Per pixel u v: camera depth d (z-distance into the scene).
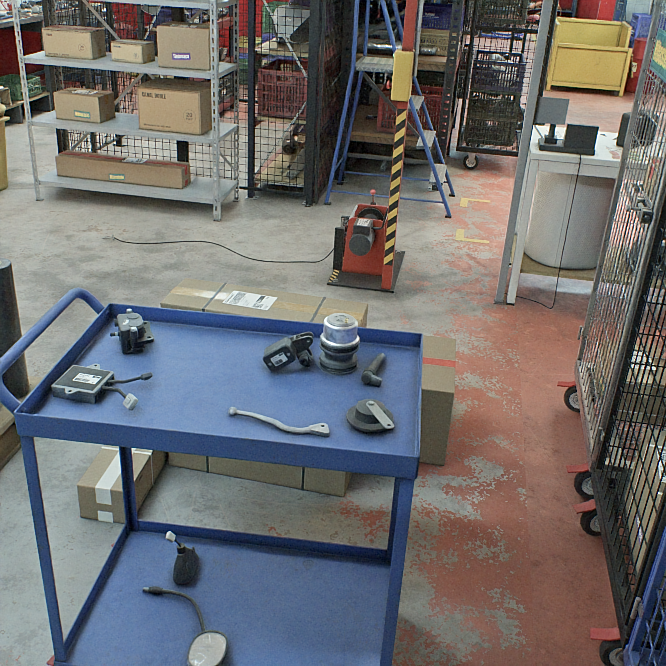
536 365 3.544
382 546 2.458
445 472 2.810
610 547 2.191
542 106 3.680
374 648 1.934
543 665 2.088
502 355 3.612
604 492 2.393
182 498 2.612
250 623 1.983
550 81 9.789
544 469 2.856
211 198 4.969
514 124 6.257
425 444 2.810
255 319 1.906
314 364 1.796
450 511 2.623
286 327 1.906
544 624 2.213
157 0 4.475
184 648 1.905
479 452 2.929
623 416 2.806
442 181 5.250
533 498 2.706
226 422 1.571
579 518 2.625
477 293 4.218
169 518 2.522
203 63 4.678
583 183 3.866
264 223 5.020
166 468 2.749
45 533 1.631
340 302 2.540
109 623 1.961
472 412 3.170
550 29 6.017
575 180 3.870
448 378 2.781
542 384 3.397
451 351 2.960
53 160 6.031
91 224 4.845
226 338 1.885
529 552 2.468
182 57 4.673
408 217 5.269
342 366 1.751
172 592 2.040
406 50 3.623
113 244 4.573
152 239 4.674
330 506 2.614
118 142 6.463
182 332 1.901
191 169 6.006
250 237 4.787
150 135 4.841
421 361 1.751
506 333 3.813
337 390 1.701
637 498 2.243
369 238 4.090
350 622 2.002
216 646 1.874
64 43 4.797
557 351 3.674
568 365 3.560
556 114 3.685
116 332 1.767
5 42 7.699
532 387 3.370
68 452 2.801
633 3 18.651
